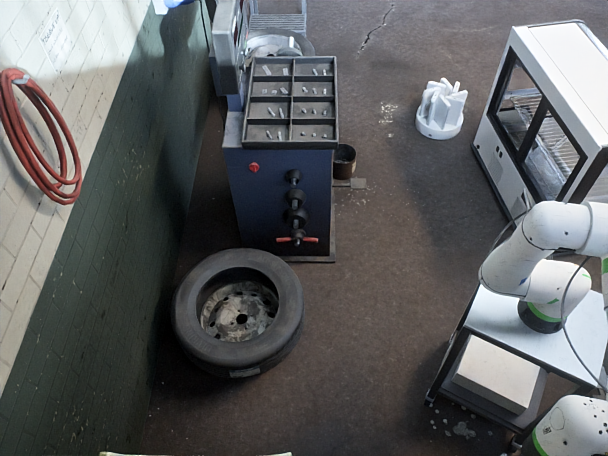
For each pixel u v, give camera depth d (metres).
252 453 2.205
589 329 1.654
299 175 2.221
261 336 2.210
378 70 3.804
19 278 1.327
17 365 1.320
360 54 3.928
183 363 2.455
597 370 1.572
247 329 2.421
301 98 2.257
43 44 1.434
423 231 2.903
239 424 2.279
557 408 1.027
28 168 1.287
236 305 2.490
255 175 2.269
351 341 2.508
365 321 2.572
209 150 3.326
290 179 2.243
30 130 1.376
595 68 2.390
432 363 2.434
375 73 3.783
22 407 1.342
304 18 3.849
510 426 2.060
